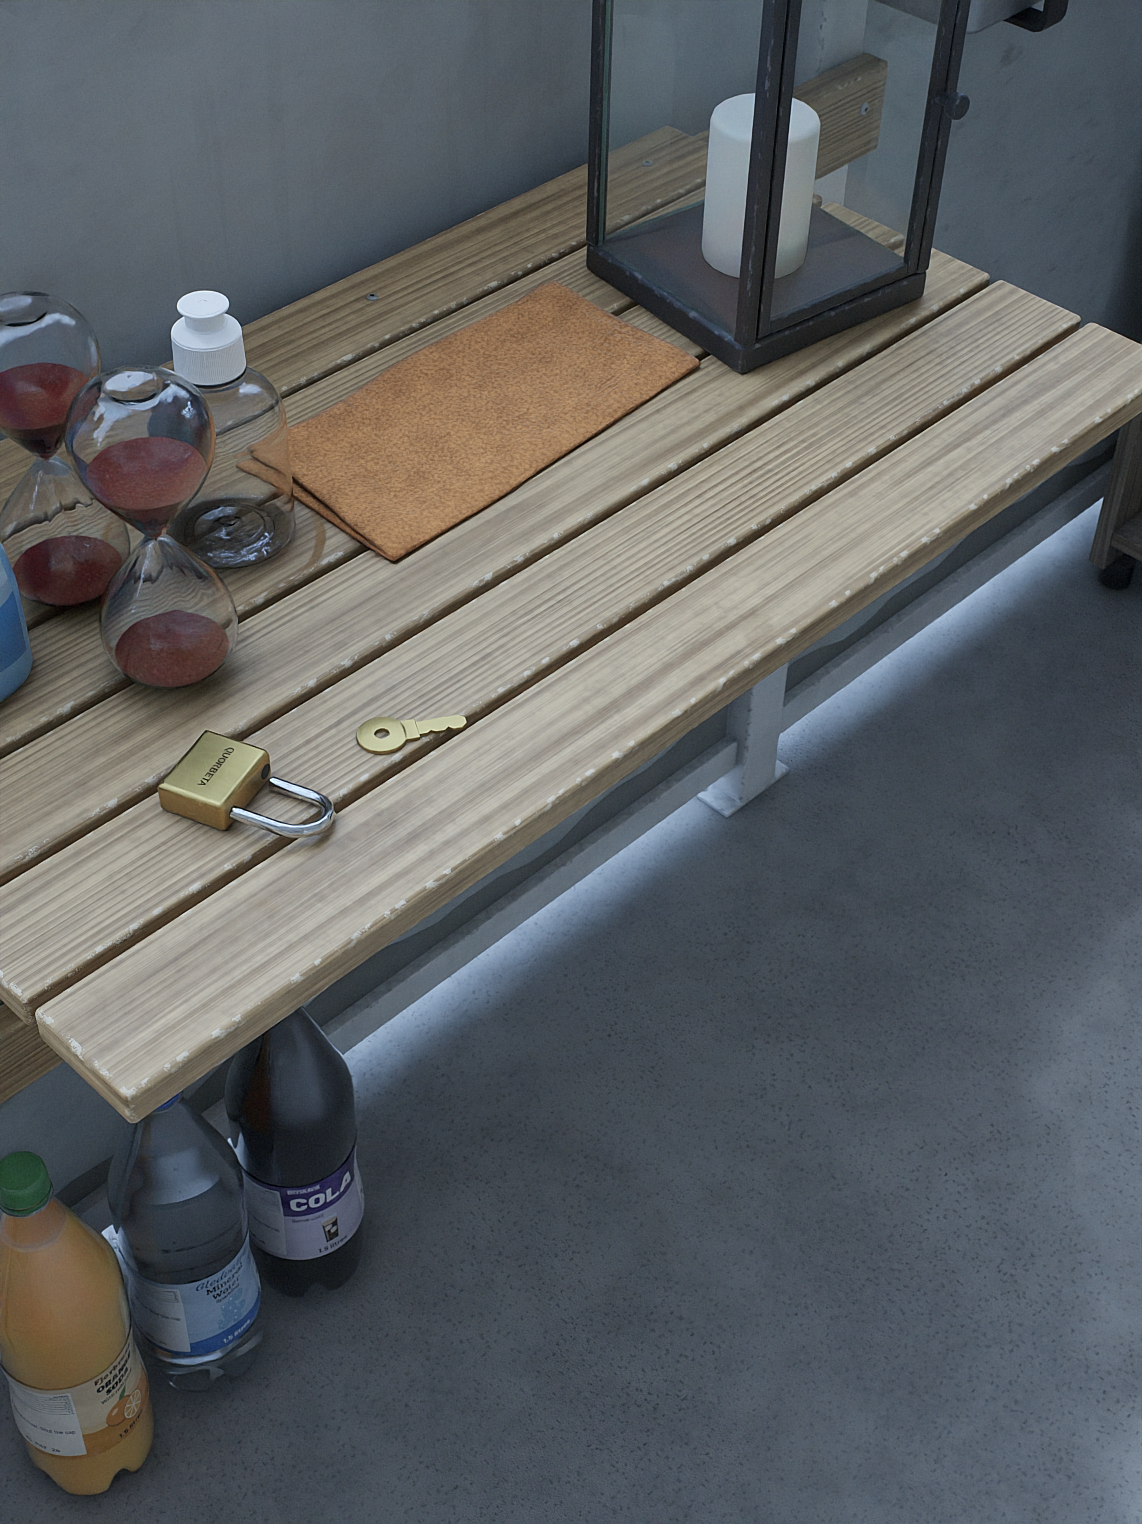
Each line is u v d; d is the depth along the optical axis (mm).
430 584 994
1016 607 2160
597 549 1016
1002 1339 1537
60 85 1022
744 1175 1638
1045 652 2108
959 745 2005
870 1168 1645
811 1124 1675
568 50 1276
